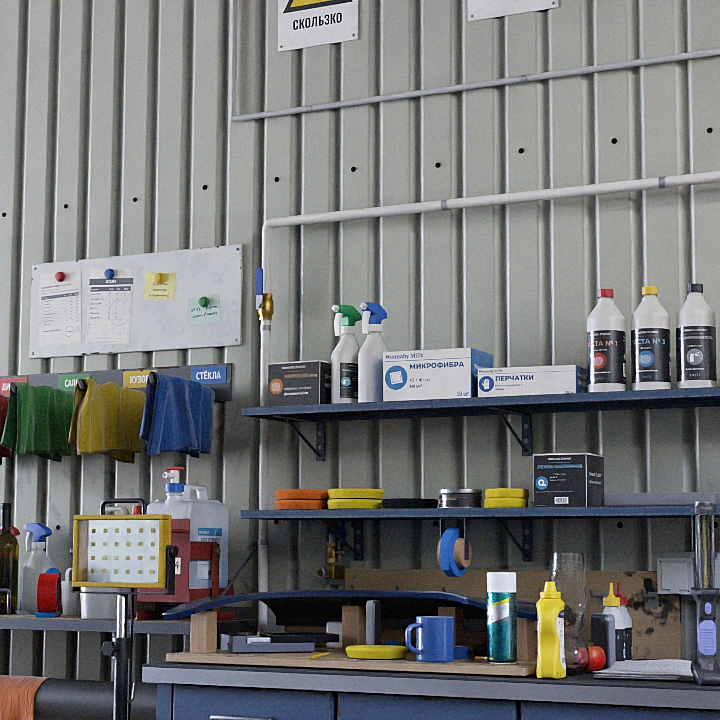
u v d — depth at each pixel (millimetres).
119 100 4590
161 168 4484
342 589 4090
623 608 3653
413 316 4088
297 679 3444
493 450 3941
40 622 4164
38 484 4567
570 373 3673
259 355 4289
